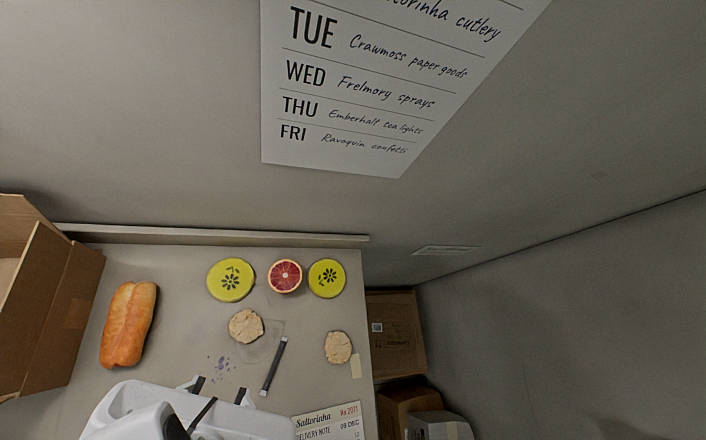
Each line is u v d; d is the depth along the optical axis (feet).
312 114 0.898
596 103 0.963
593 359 2.339
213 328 1.705
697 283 1.798
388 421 4.087
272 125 0.930
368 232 2.077
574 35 0.718
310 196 1.453
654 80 0.884
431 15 0.637
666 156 1.350
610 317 2.239
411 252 2.763
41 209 1.359
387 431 4.107
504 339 3.209
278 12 0.606
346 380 1.832
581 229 2.459
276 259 2.013
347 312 2.024
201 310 1.723
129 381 0.878
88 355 1.466
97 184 1.192
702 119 1.095
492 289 3.415
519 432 2.965
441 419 3.523
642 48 0.770
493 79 0.831
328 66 0.739
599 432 2.272
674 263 1.904
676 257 1.896
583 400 2.395
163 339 1.600
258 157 1.101
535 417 2.802
